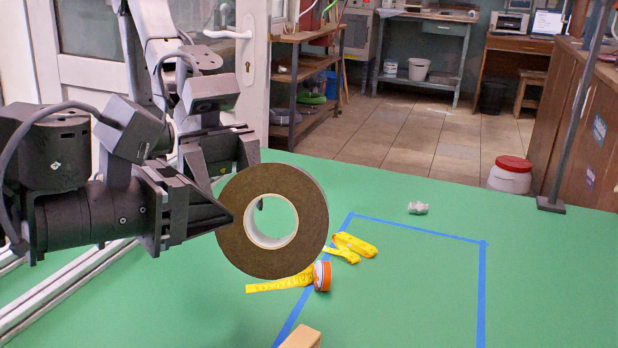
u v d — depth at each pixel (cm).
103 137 45.8
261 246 59.8
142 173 49.1
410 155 360.7
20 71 191.1
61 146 40.5
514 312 77.9
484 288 83.3
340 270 85.4
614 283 87.5
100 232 45.8
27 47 178.5
